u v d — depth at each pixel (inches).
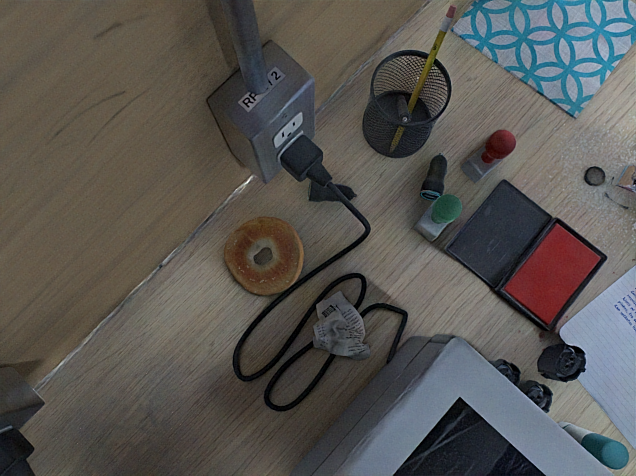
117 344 22.05
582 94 23.75
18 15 8.27
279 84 14.81
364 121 23.04
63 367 21.90
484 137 23.59
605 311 22.27
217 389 21.77
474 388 14.69
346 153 23.45
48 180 12.00
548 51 24.09
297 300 22.37
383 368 21.24
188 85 13.67
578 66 23.97
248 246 21.69
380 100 23.74
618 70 24.12
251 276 21.49
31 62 9.14
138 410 21.62
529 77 23.88
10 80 9.07
